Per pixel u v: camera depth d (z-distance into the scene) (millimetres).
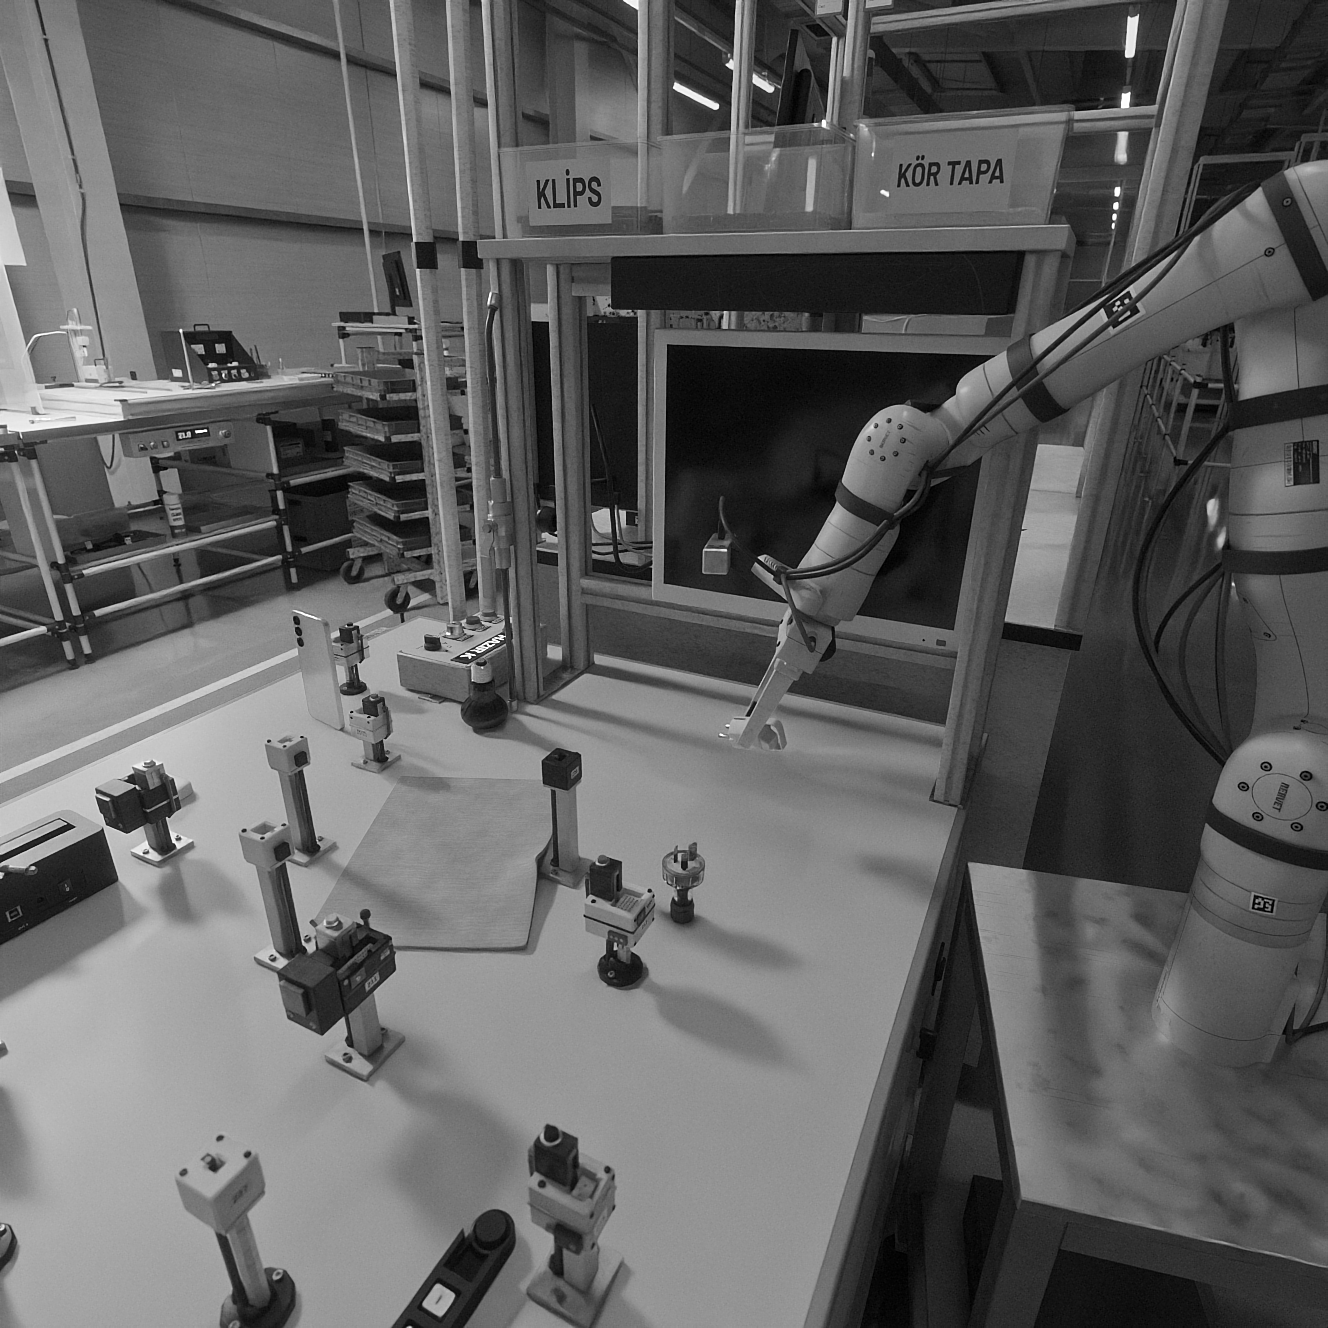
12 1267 518
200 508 4320
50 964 753
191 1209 446
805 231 837
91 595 4352
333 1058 656
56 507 5747
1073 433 10193
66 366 5747
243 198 6670
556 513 1270
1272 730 692
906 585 977
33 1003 711
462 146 1275
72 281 5525
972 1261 1115
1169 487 5526
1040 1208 657
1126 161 2378
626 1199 561
